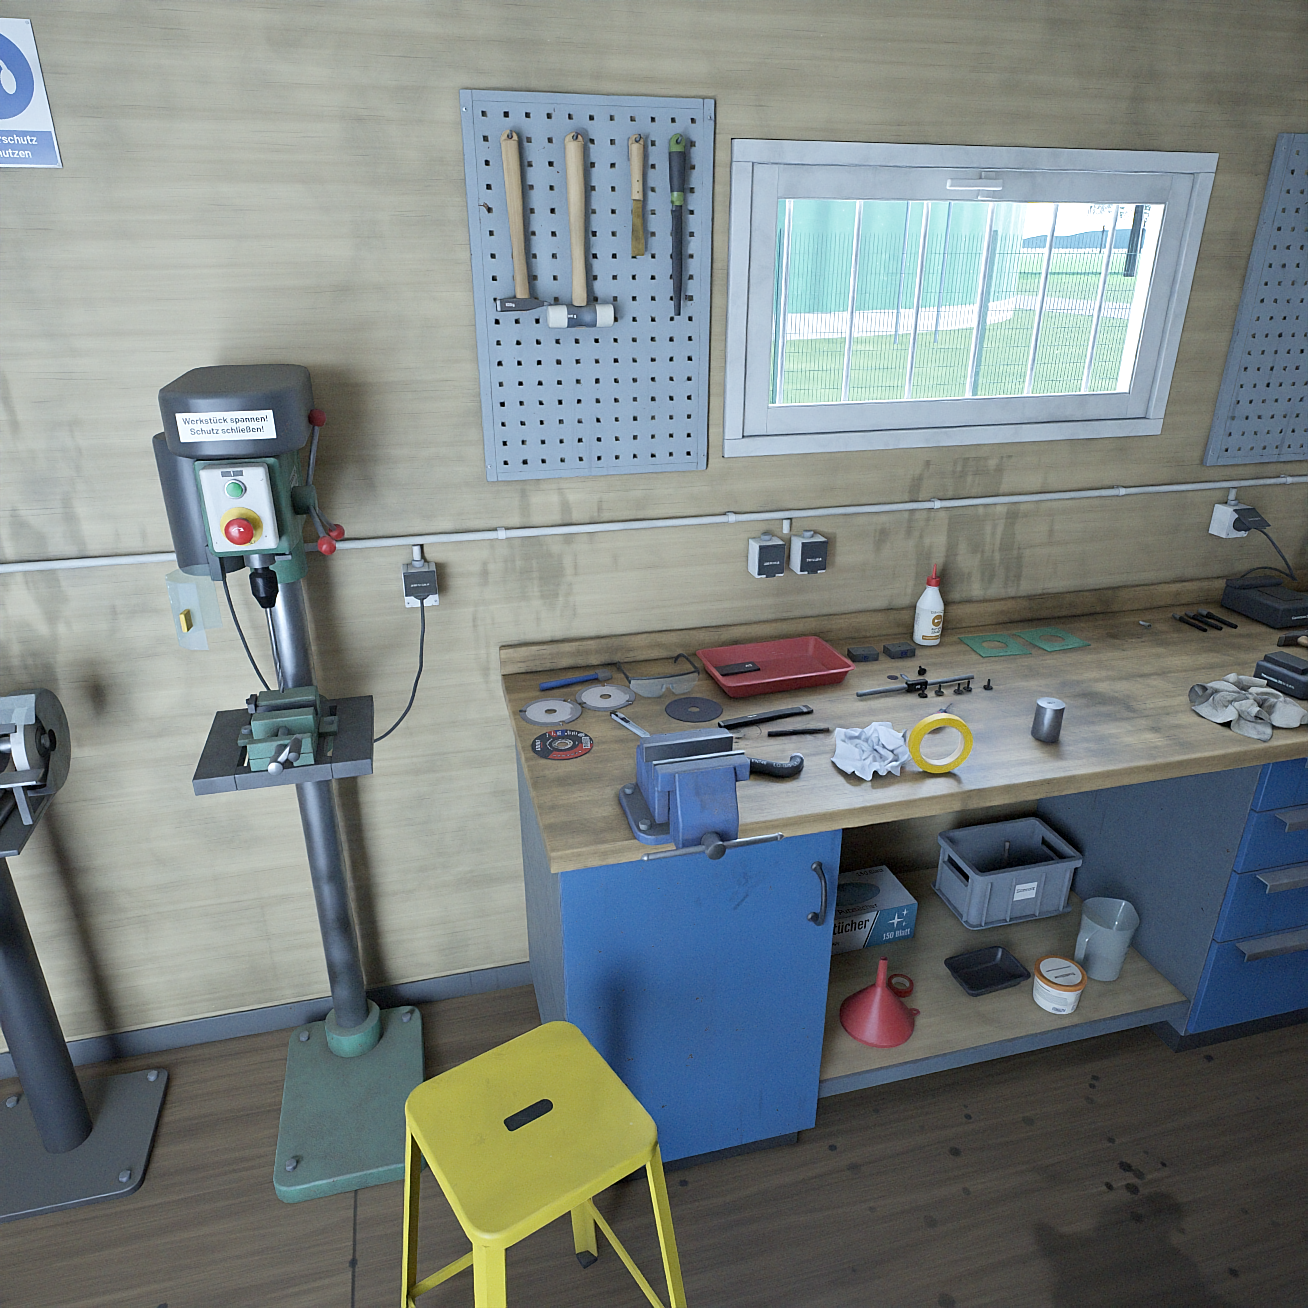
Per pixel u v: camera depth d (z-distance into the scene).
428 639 2.023
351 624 1.968
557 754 1.738
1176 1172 1.948
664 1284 1.736
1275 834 1.959
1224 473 2.387
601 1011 1.678
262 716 1.623
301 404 1.475
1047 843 2.594
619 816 1.556
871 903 2.292
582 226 1.733
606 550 2.048
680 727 1.843
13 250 1.579
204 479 1.386
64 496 1.740
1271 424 2.345
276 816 2.091
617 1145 1.253
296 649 1.792
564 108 1.689
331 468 1.839
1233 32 1.960
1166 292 2.152
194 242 1.639
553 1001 1.866
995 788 1.645
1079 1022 2.083
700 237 1.832
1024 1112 2.082
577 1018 1.670
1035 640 2.246
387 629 1.992
